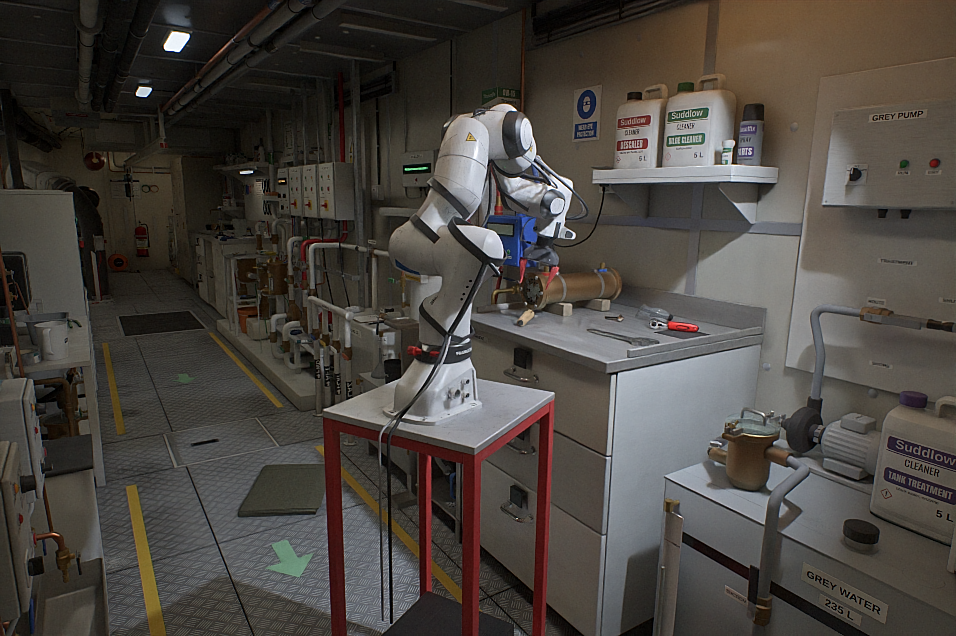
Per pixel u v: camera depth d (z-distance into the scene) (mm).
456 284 1230
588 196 2413
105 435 3288
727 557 1413
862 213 1560
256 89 4685
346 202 3655
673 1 1988
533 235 2298
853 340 1609
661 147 1931
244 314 5252
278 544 2282
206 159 8283
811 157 1654
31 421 1361
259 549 2250
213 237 6352
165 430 3369
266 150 6348
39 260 3479
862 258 1571
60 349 2605
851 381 1624
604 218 2347
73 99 5264
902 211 1427
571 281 2097
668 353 1609
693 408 1719
